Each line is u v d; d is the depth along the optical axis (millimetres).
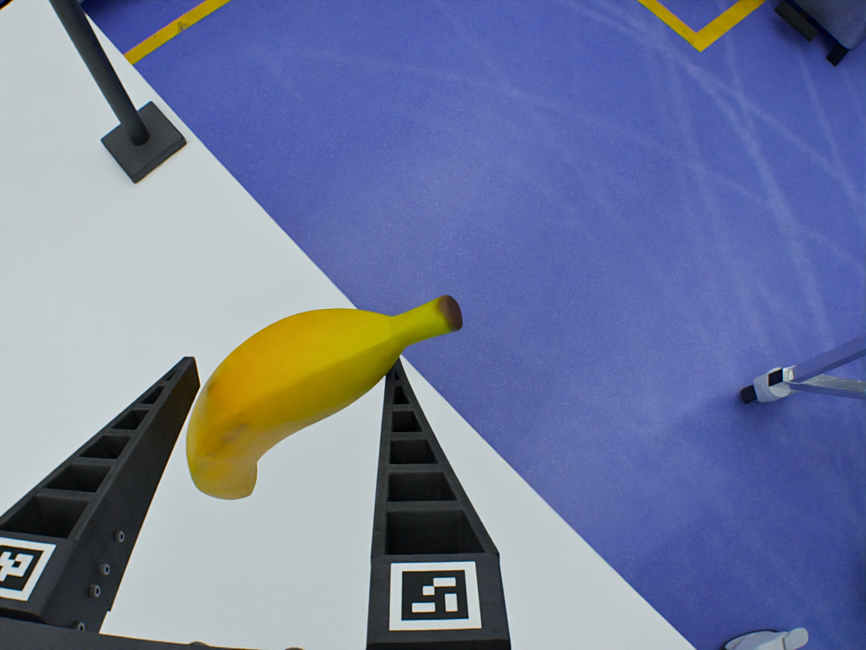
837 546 1213
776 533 1216
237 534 445
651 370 1306
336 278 1316
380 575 122
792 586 1182
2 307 481
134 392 470
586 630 441
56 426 456
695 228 1418
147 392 188
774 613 1162
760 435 1280
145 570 430
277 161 1389
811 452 1275
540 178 1424
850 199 1491
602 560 459
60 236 504
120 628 414
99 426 459
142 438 166
